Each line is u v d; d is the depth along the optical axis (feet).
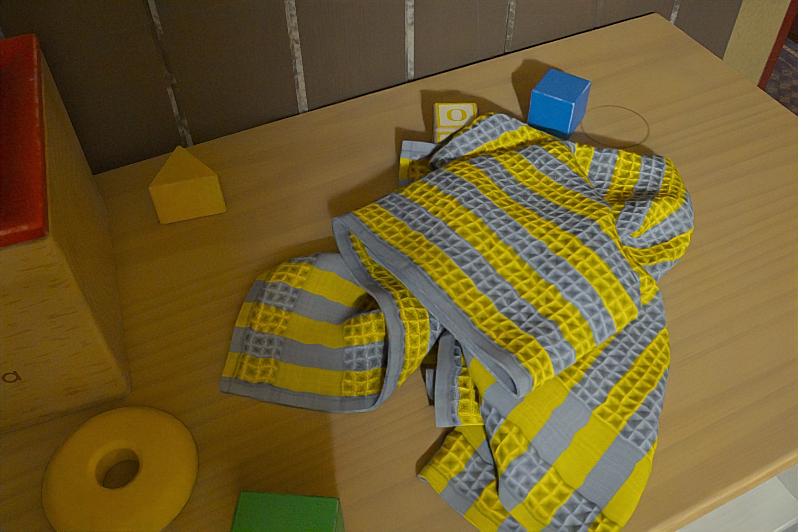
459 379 1.363
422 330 1.433
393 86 2.131
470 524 1.255
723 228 1.710
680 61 2.163
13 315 1.175
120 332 1.476
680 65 2.149
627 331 1.448
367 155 1.893
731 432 1.363
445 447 1.330
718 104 2.024
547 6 2.176
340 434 1.370
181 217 1.732
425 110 2.015
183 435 1.311
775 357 1.472
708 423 1.376
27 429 1.381
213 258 1.664
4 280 1.120
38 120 1.237
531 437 1.277
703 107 2.015
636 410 1.333
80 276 1.232
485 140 1.743
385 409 1.405
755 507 2.348
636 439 1.299
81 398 1.375
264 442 1.361
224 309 1.567
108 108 1.788
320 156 1.892
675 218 1.614
